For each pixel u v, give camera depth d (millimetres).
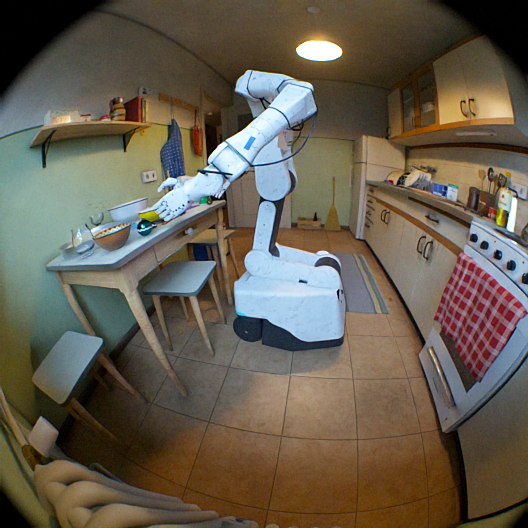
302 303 976
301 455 664
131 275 544
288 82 399
